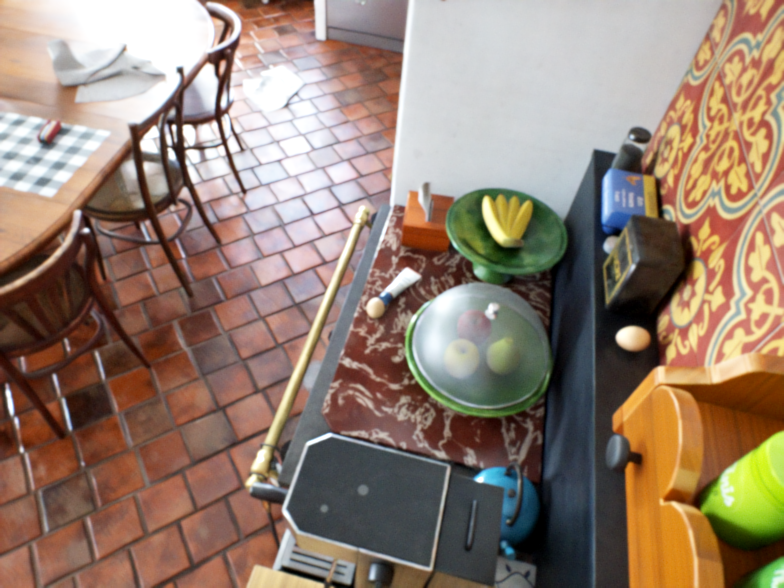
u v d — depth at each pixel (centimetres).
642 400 49.5
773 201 71.5
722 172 87.9
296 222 275.8
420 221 143.8
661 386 46.2
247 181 292.4
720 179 88.1
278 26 404.6
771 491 34.7
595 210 118.9
